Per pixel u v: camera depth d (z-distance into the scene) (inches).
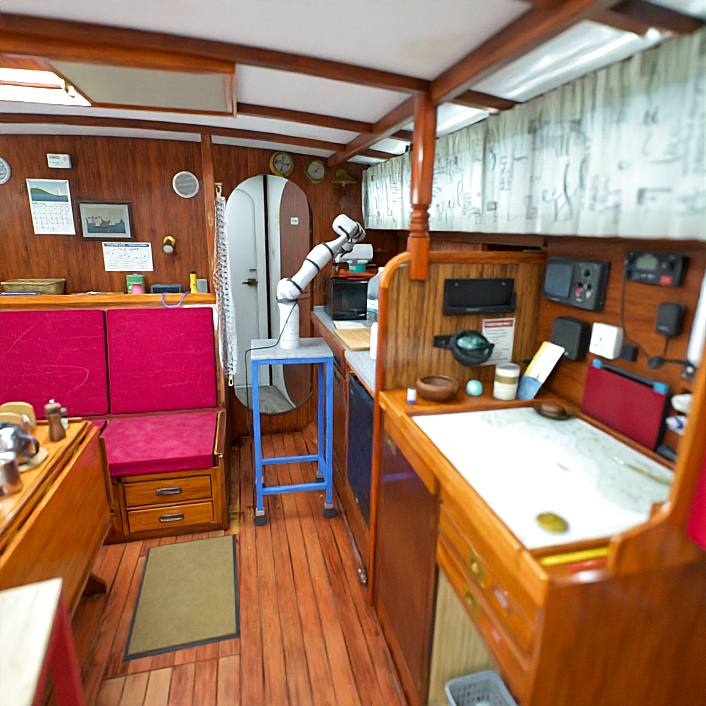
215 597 72.54
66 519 54.99
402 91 53.40
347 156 94.39
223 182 110.10
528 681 31.34
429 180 55.44
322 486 90.93
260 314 162.63
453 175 69.09
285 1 37.73
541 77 47.76
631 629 31.83
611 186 40.05
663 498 38.60
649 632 32.40
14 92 62.43
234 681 59.75
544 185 48.46
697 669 35.02
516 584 32.24
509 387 59.59
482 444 47.64
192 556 81.37
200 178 108.71
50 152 100.43
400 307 60.25
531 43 35.35
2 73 60.60
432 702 52.52
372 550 69.19
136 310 99.21
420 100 53.06
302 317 130.93
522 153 52.21
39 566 47.53
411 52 45.60
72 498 57.13
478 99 54.50
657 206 35.73
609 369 51.95
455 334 59.34
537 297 64.67
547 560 30.74
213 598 72.34
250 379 169.05
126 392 98.59
